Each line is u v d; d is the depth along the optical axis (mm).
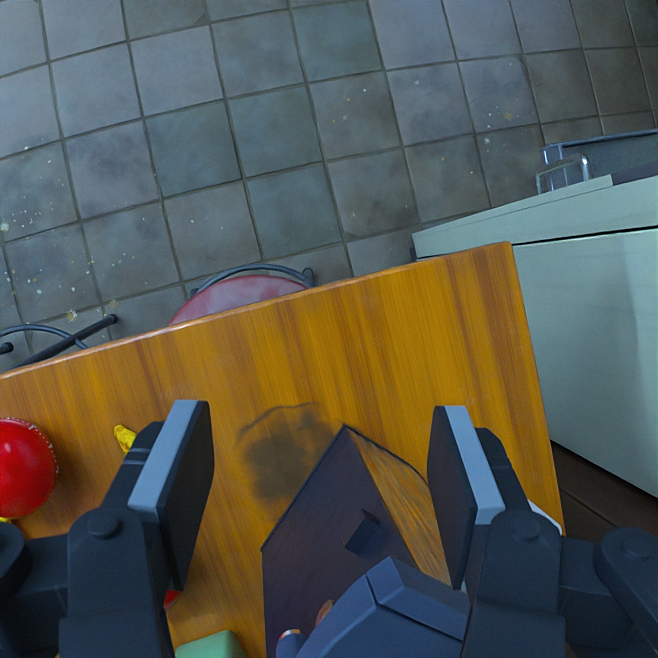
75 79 1099
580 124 1440
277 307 385
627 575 78
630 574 78
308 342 393
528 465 450
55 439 351
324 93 1256
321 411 400
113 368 358
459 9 1320
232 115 1206
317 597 258
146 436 107
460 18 1323
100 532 74
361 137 1290
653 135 881
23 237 1108
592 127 1450
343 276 1312
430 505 326
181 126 1178
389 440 416
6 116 1064
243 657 390
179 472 94
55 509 354
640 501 612
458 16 1321
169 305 1212
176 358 369
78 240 1143
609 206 529
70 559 70
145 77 1143
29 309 1126
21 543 70
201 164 1199
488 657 59
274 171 1246
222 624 395
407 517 266
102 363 356
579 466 744
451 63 1331
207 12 1164
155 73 1148
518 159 1401
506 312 431
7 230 1094
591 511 628
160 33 1141
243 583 396
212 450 123
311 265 1290
